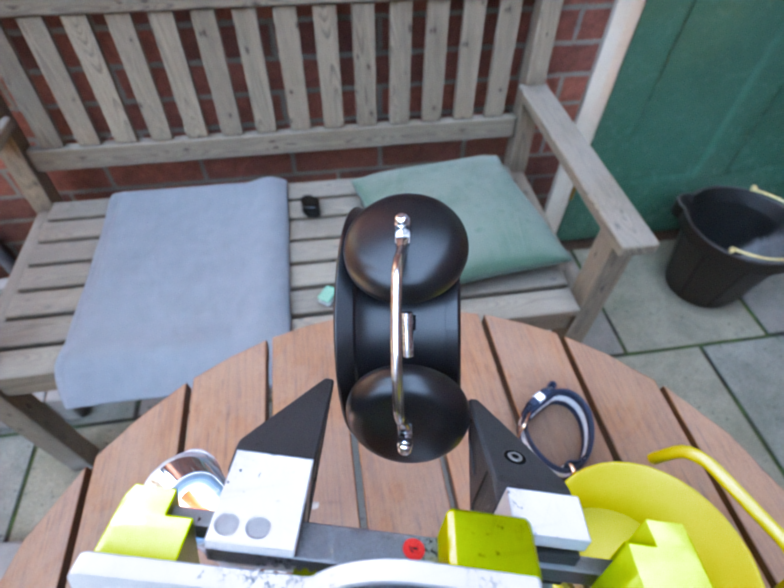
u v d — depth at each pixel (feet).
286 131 3.542
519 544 0.397
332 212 3.562
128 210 3.510
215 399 1.567
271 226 3.354
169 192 3.625
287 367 1.646
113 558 0.381
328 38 3.128
